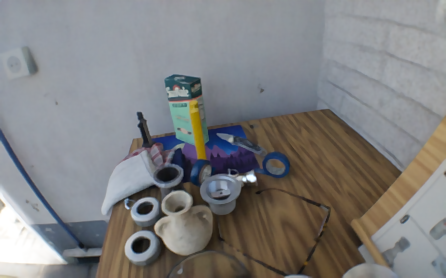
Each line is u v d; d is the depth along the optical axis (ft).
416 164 0.863
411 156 1.286
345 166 1.506
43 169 2.313
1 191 2.347
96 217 2.883
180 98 1.665
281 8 1.914
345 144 1.727
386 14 1.271
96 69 1.886
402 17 1.147
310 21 2.024
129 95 2.086
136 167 1.514
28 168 2.259
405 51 1.203
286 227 1.143
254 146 1.741
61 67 1.793
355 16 1.589
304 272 0.914
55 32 1.619
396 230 0.831
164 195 1.196
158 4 1.713
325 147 1.718
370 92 1.624
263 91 2.337
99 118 2.142
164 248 1.077
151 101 2.163
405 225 0.802
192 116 1.435
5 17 1.401
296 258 0.981
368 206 1.183
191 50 1.978
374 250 0.872
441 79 0.983
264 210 1.257
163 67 2.011
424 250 0.683
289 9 1.931
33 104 1.897
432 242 0.666
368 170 1.441
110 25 1.716
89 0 1.562
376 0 1.313
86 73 1.882
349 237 1.034
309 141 1.806
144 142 1.852
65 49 1.721
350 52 1.765
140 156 1.602
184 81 1.570
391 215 0.902
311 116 2.163
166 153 1.729
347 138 1.795
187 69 2.065
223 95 2.277
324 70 2.262
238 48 2.048
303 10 1.955
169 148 1.861
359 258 0.924
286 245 1.050
